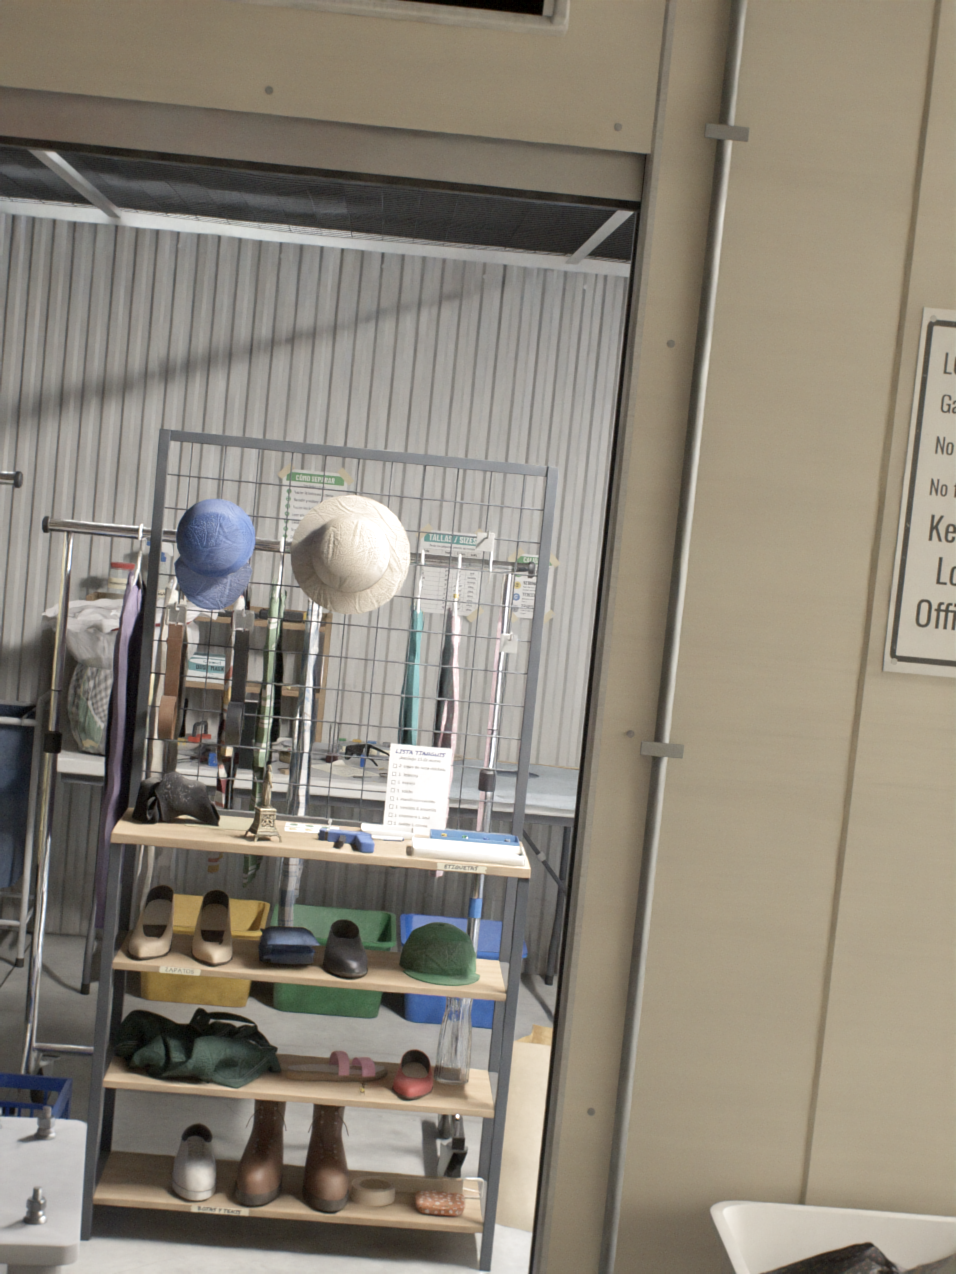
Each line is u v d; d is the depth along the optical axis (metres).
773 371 2.395
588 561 7.127
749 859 2.446
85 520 7.041
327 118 2.348
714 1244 2.486
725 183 2.352
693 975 2.455
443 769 4.778
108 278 6.971
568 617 7.143
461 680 7.147
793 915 2.454
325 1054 6.079
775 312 2.389
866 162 2.378
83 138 2.386
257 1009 6.482
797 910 2.454
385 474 7.058
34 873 7.135
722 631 2.420
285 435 7.035
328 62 2.342
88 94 2.334
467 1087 4.701
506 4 2.263
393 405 7.038
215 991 6.461
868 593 2.432
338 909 6.859
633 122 2.363
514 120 2.357
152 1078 4.548
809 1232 2.433
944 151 2.381
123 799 5.066
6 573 7.040
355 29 2.340
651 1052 2.462
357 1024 6.423
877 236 2.386
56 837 7.123
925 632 2.429
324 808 7.166
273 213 7.071
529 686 4.771
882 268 2.390
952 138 2.381
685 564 2.389
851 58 2.366
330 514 4.647
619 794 2.432
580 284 7.042
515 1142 4.852
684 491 2.382
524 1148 4.844
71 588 7.047
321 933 6.857
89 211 6.932
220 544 4.549
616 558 2.406
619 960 2.450
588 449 7.087
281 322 6.997
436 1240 4.735
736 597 2.417
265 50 2.338
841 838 2.457
